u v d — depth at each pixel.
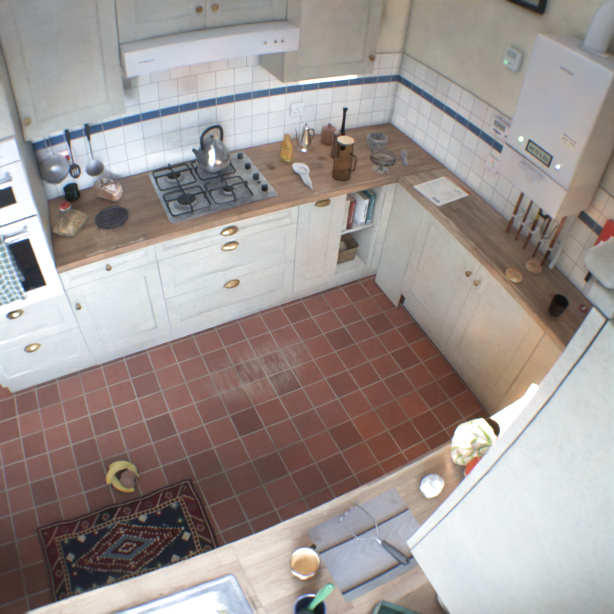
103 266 2.314
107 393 2.729
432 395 2.863
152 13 1.788
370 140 2.902
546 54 1.654
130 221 2.379
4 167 1.678
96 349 2.677
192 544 2.177
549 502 0.491
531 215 2.404
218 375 2.877
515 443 0.529
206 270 2.671
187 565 1.319
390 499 1.508
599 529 0.422
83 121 1.995
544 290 2.223
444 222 2.540
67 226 2.240
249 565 1.337
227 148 2.848
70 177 2.472
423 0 2.515
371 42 2.382
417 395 2.859
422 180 2.783
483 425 1.591
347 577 1.325
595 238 2.055
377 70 2.904
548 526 0.499
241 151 2.865
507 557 0.592
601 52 1.540
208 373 2.882
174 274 2.588
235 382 2.853
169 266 2.523
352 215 2.965
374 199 2.954
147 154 2.621
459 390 2.895
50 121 1.908
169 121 2.541
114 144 2.474
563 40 1.639
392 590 1.298
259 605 1.252
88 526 2.169
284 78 2.333
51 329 2.411
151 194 2.541
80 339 2.564
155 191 2.561
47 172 2.273
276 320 3.191
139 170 2.668
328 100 2.920
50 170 2.377
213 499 2.358
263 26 2.007
